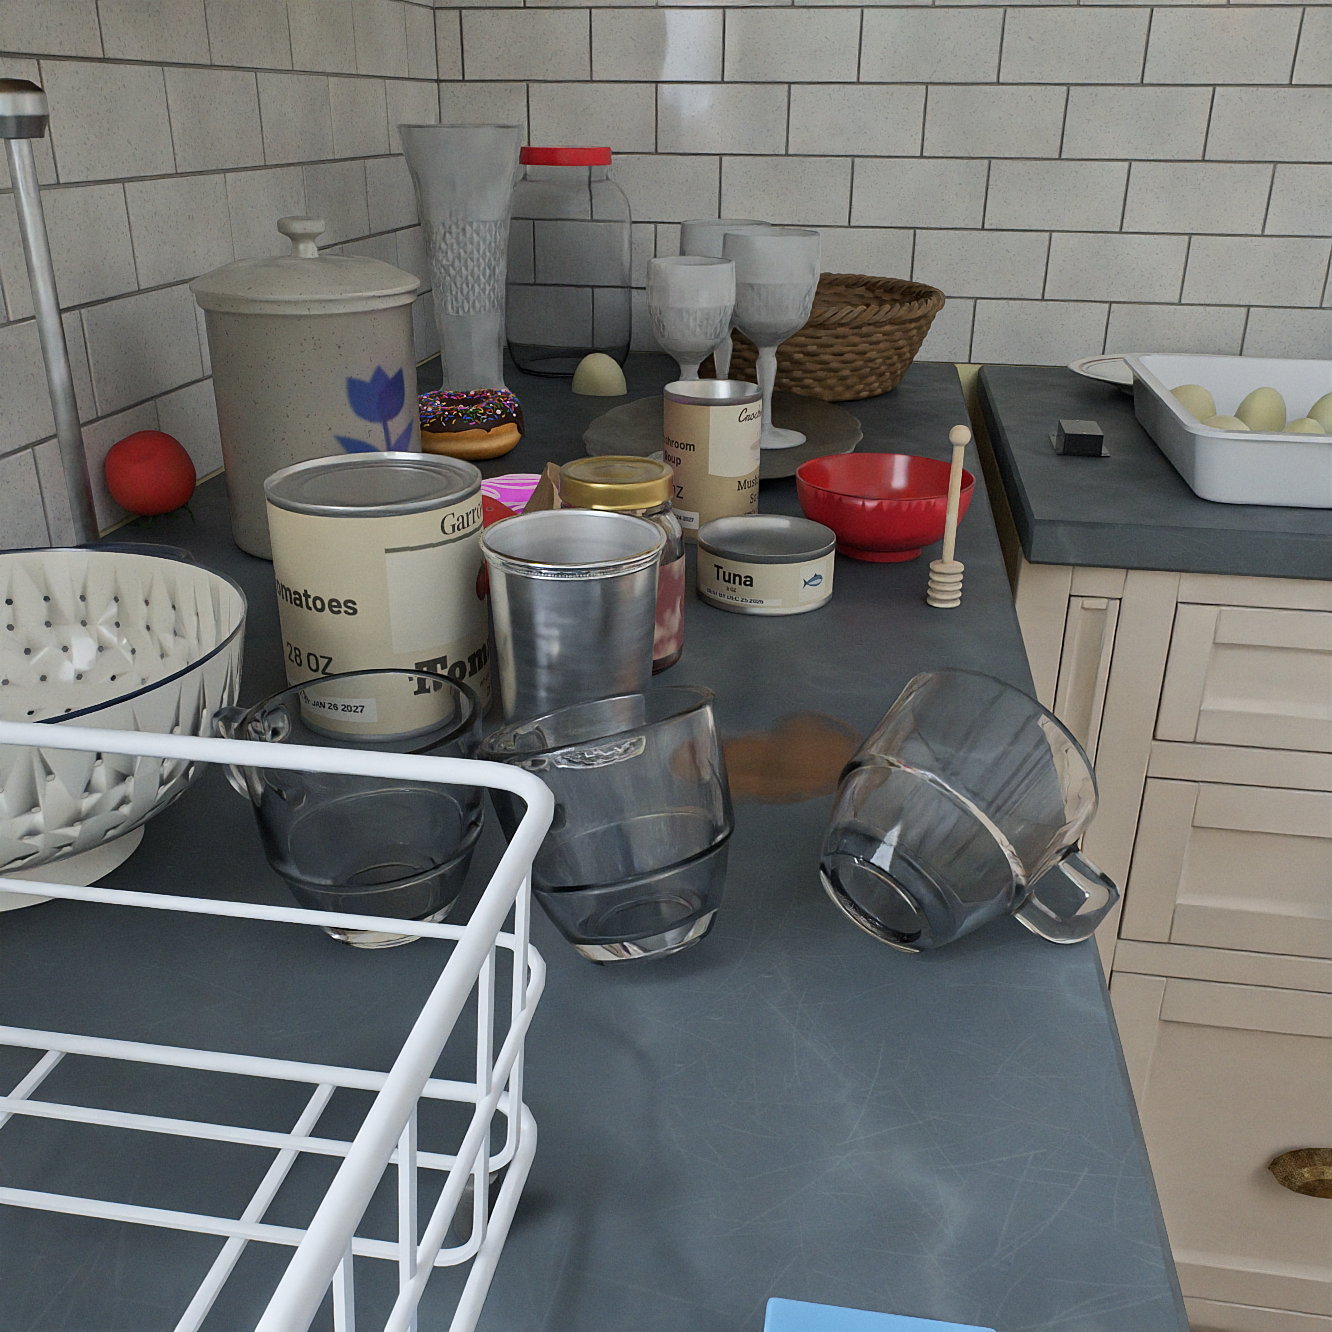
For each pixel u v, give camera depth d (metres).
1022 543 0.995
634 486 0.646
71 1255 0.341
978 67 1.422
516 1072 0.324
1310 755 1.025
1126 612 1.003
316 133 1.208
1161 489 1.040
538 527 0.615
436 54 1.507
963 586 0.824
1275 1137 1.183
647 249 1.555
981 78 1.425
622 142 1.512
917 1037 0.423
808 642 0.736
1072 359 1.526
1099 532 0.954
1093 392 1.395
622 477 0.660
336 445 0.823
